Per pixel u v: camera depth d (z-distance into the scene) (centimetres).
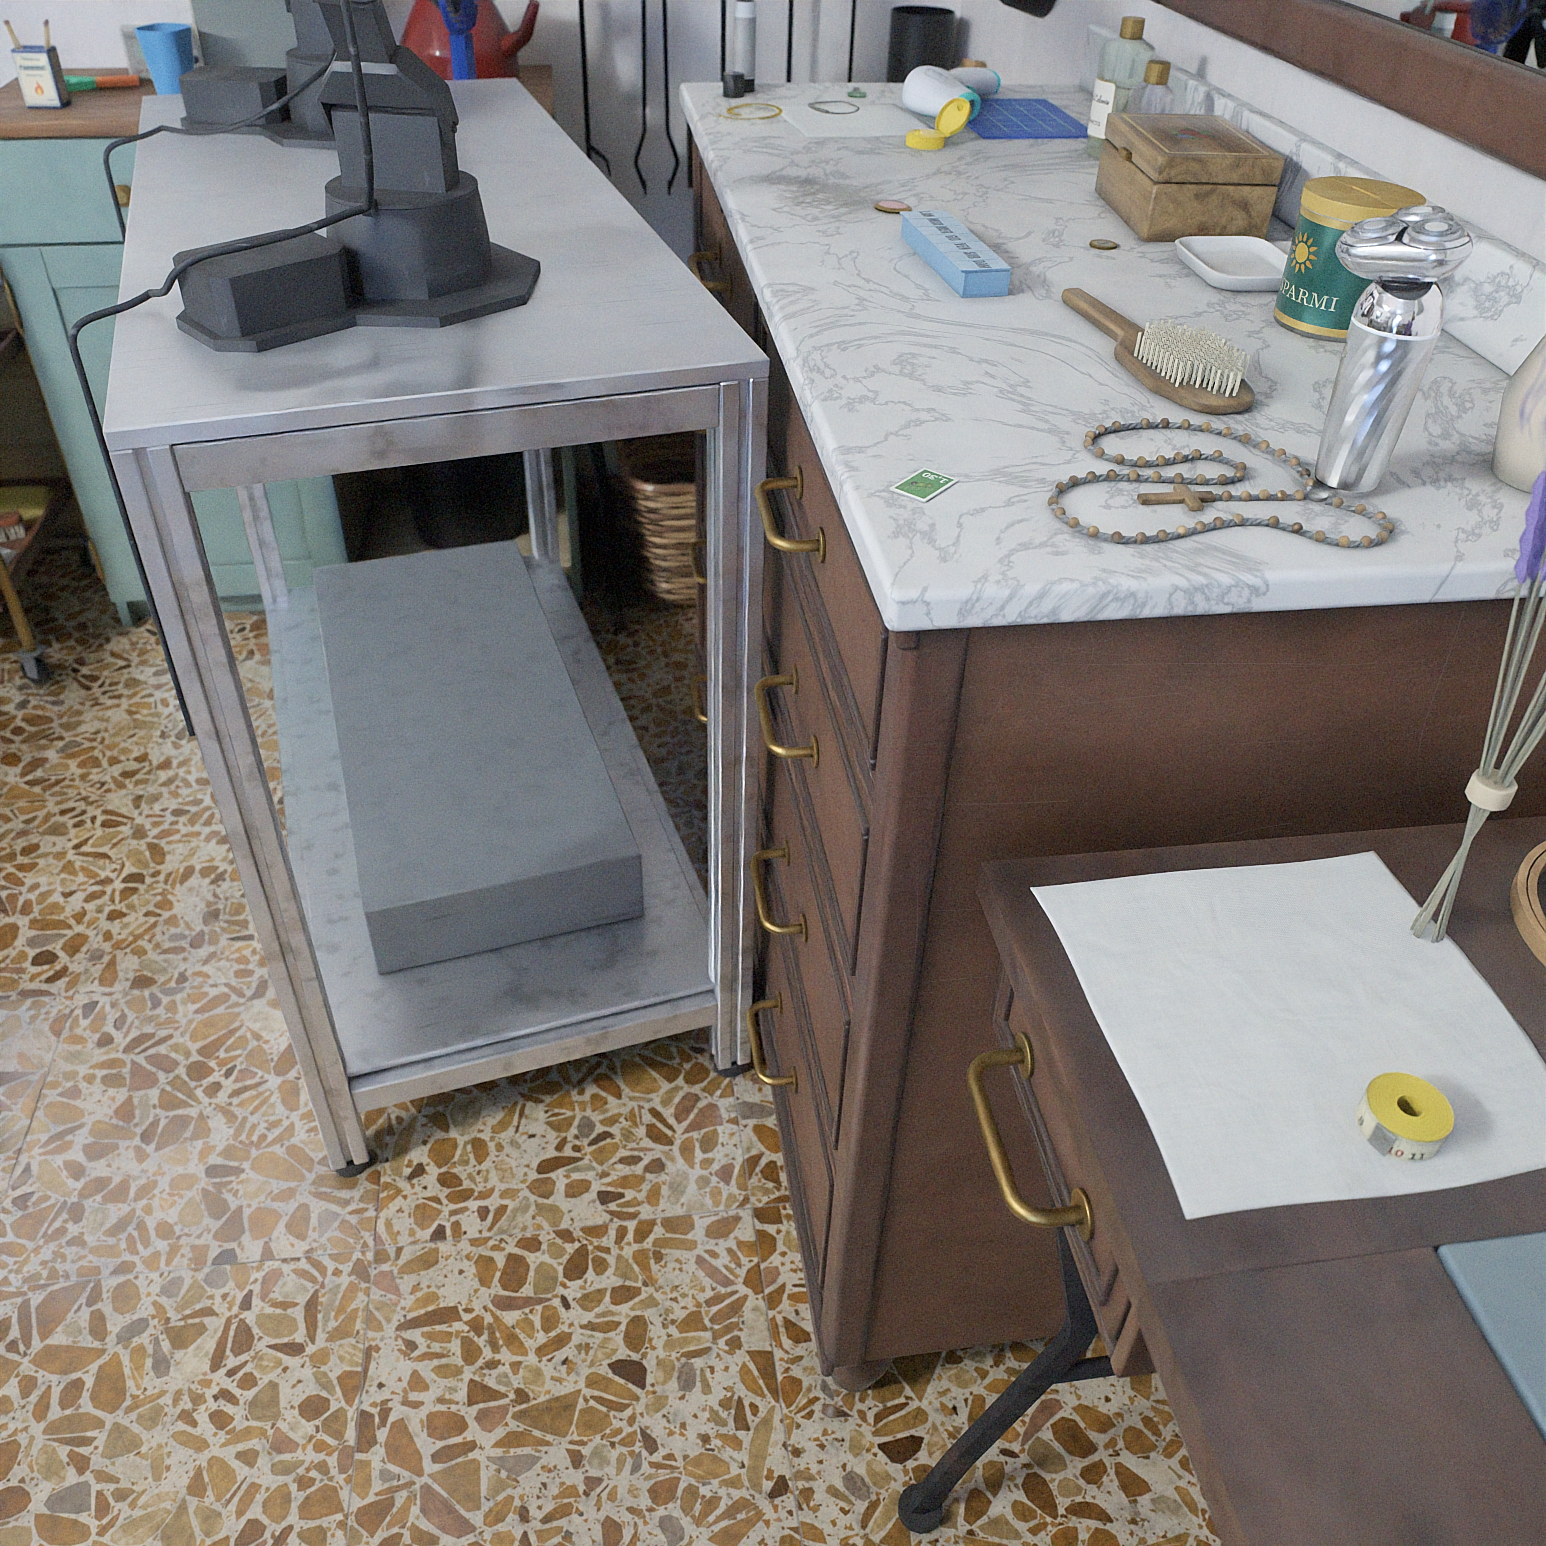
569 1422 123.1
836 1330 113.1
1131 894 71.9
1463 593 70.5
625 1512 117.0
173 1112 149.0
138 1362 126.2
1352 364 71.0
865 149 134.4
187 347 99.7
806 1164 125.3
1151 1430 124.1
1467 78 92.1
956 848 79.1
